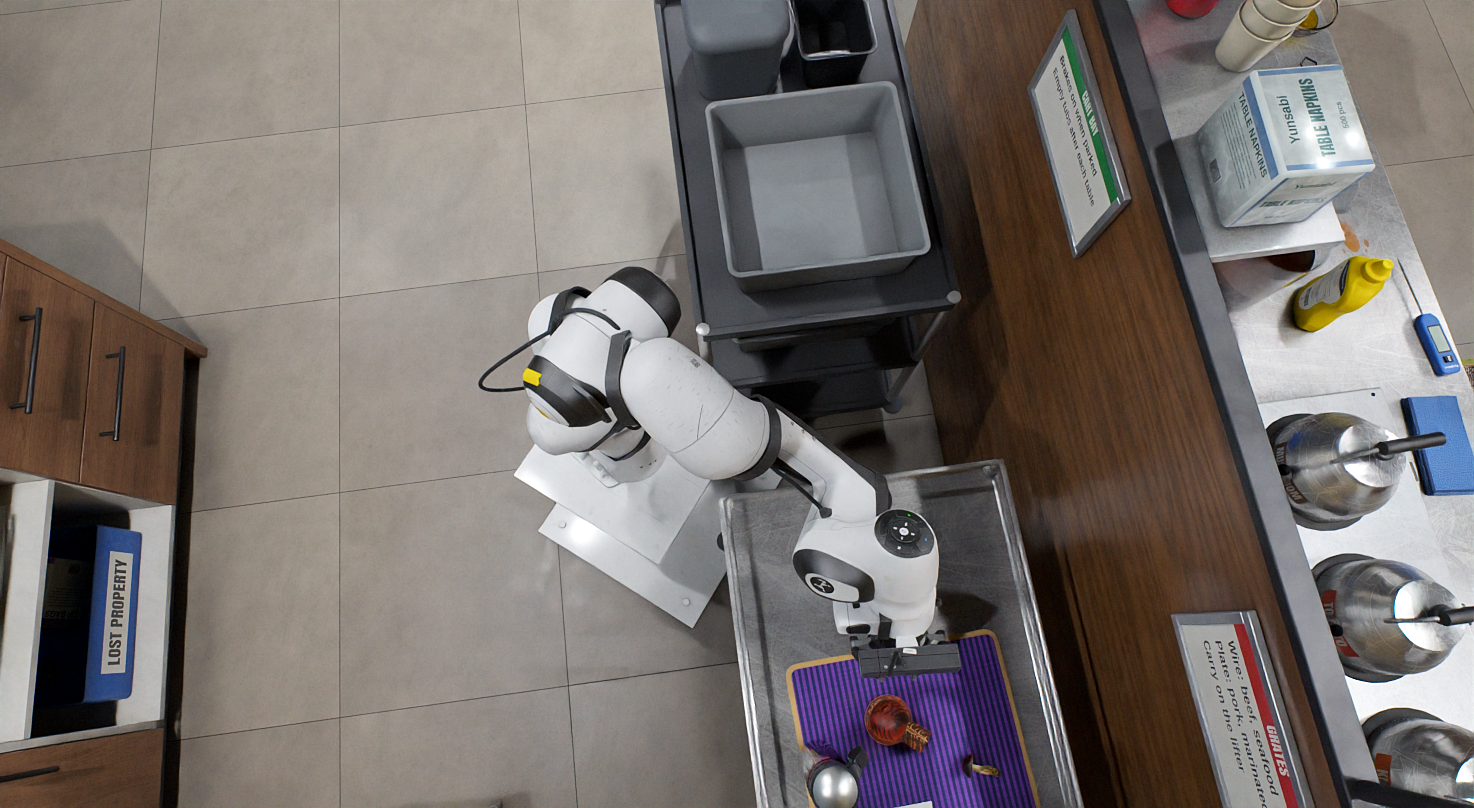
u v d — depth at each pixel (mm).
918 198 1476
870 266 1500
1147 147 1114
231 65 2729
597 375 944
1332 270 1422
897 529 982
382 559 2276
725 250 1452
